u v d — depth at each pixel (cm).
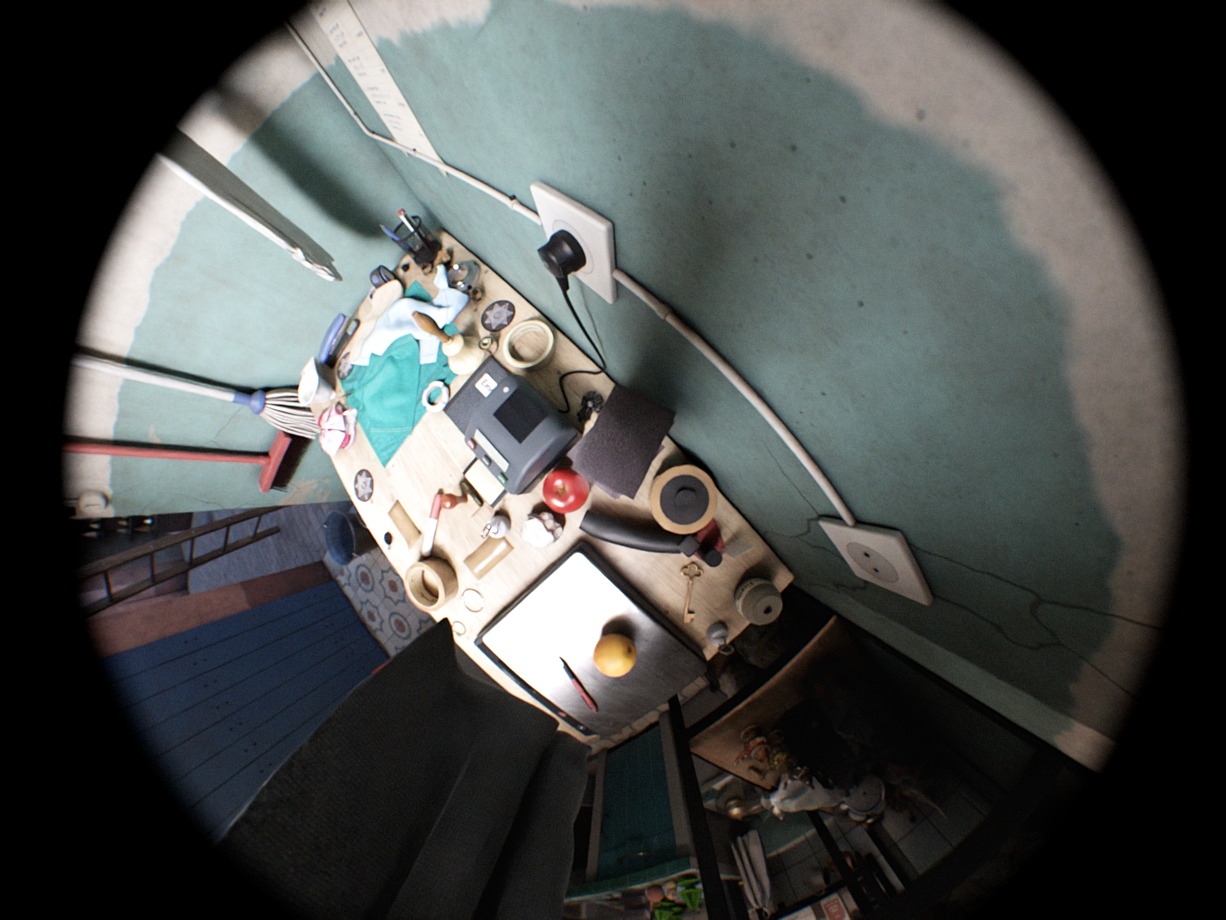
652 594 43.6
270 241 19.9
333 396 44.6
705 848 16.0
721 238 9.1
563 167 10.7
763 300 10.3
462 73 5.7
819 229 5.8
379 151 24.2
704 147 5.8
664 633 37.9
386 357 42.1
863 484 13.2
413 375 44.6
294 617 81.1
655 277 14.9
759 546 43.9
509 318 45.2
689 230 9.9
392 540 43.4
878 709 24.4
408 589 38.7
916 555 11.9
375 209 34.4
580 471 25.9
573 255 16.0
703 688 122.0
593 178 10.3
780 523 31.7
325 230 28.7
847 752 24.3
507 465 33.1
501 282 45.7
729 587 43.6
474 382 44.0
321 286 37.1
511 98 6.9
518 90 6.3
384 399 43.0
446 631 10.8
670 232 10.8
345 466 44.3
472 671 66.4
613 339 30.0
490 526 39.0
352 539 118.0
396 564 43.6
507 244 28.3
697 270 11.8
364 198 30.3
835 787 27.8
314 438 58.3
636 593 42.2
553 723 10.6
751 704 36.8
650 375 30.2
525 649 37.7
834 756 25.4
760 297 10.3
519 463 32.7
